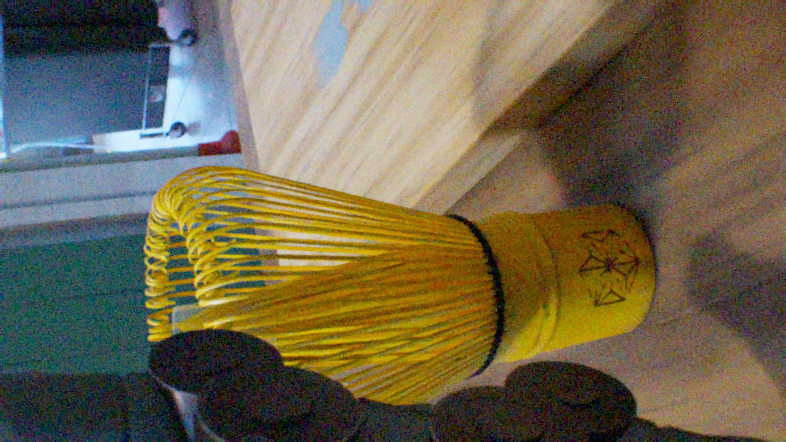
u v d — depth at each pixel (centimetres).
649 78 19.3
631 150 20.1
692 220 18.5
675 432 9.1
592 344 22.0
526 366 10.2
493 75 21.9
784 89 15.9
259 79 37.9
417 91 25.4
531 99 21.3
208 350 9.7
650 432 9.1
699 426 18.7
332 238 32.0
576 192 22.1
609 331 19.8
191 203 15.5
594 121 21.2
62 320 131.8
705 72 17.8
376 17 27.4
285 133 35.5
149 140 478.1
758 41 16.3
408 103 26.0
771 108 16.2
